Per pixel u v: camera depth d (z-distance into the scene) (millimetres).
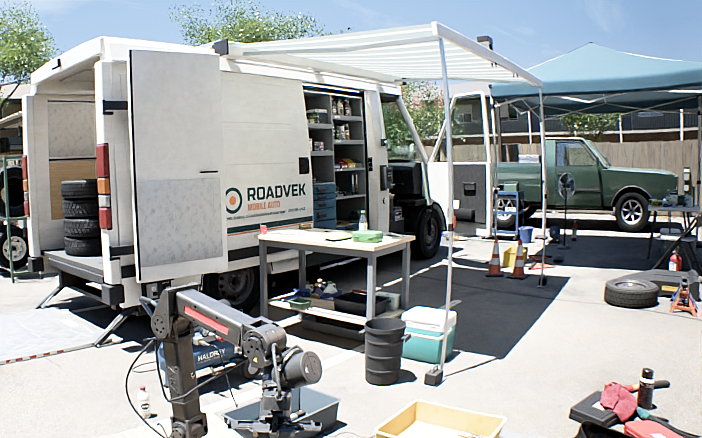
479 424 1056
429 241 7044
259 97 4901
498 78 4951
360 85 5986
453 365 3206
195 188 4188
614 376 2312
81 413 2935
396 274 6278
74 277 5406
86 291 5130
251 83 4855
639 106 5888
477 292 4984
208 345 3090
